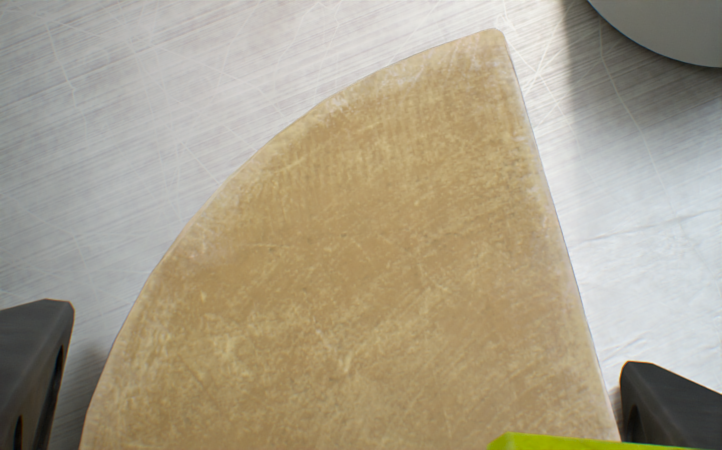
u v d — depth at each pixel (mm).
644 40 256
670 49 254
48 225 254
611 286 248
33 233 254
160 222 254
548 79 259
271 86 261
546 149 256
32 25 266
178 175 256
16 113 261
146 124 259
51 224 254
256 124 259
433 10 264
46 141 259
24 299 250
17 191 256
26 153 258
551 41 262
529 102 258
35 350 204
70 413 244
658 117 257
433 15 264
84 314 249
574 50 261
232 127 259
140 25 265
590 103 258
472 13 264
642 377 227
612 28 262
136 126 259
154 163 257
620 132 256
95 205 255
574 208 252
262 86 261
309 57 262
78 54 264
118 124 259
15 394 186
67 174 257
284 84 261
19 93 262
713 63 255
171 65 262
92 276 251
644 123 256
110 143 258
